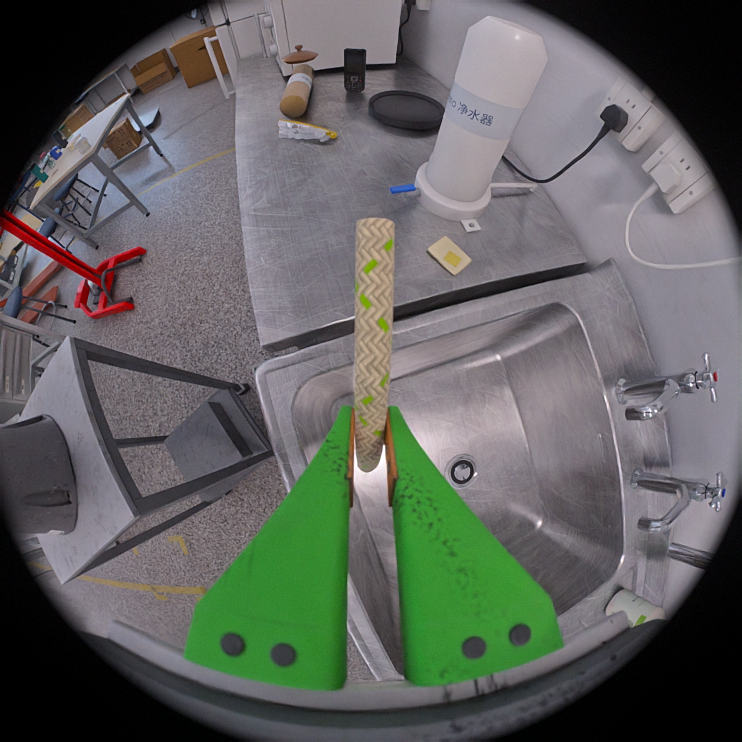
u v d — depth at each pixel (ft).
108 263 4.176
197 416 2.863
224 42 1.480
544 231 1.264
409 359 1.403
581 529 1.347
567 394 1.405
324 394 1.527
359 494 1.861
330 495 0.196
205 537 3.492
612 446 1.077
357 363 0.244
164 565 3.303
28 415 0.867
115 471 0.898
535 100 0.994
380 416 0.270
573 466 1.426
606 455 1.126
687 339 0.732
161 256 4.414
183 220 4.585
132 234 4.547
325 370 1.089
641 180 0.686
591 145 0.765
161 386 3.938
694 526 0.623
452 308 1.145
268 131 1.381
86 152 2.254
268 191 1.259
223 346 4.094
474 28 0.374
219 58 5.453
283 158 1.316
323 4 0.868
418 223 1.230
